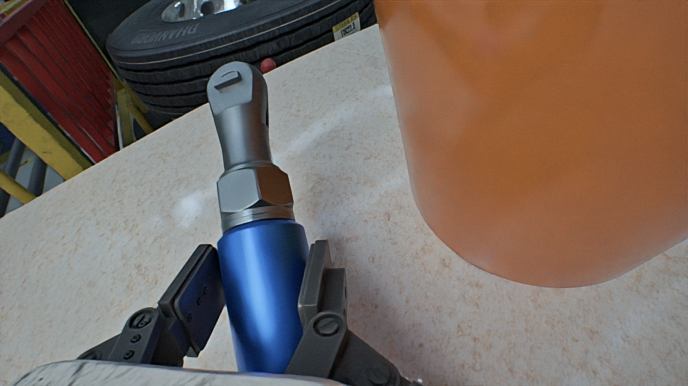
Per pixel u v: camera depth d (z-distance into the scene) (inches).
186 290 4.55
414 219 9.31
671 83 2.52
